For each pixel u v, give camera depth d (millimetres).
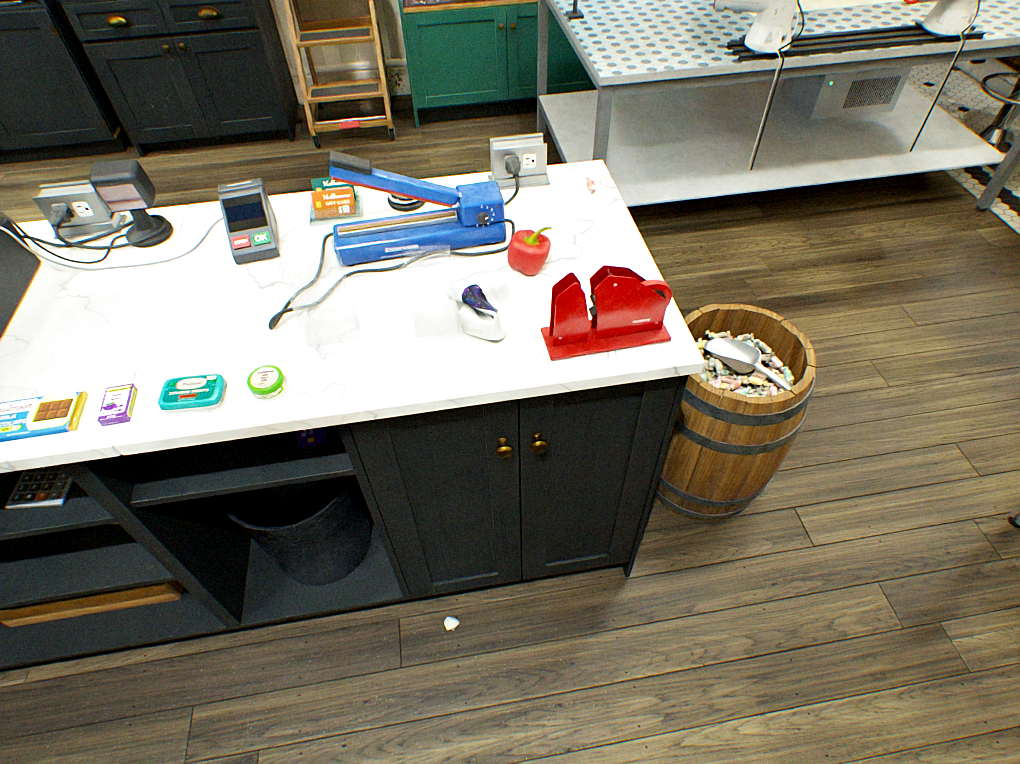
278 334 1084
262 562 1659
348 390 996
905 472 1935
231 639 1644
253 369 1031
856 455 1979
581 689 1550
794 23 2323
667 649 1603
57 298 1160
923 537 1791
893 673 1554
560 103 3108
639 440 1220
